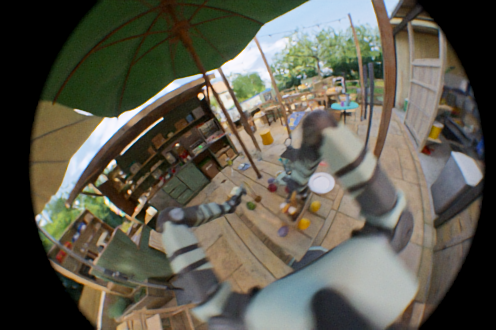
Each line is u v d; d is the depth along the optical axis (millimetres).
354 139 154
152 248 857
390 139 1245
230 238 947
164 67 604
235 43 776
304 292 91
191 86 1301
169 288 640
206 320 78
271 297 102
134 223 1698
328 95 2615
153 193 1831
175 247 161
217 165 3450
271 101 4204
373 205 124
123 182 1536
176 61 659
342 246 131
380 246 80
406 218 78
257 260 700
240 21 491
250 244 834
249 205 741
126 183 1565
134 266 569
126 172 1660
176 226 203
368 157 137
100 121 473
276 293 107
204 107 2627
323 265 118
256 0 275
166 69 648
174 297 704
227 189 1110
